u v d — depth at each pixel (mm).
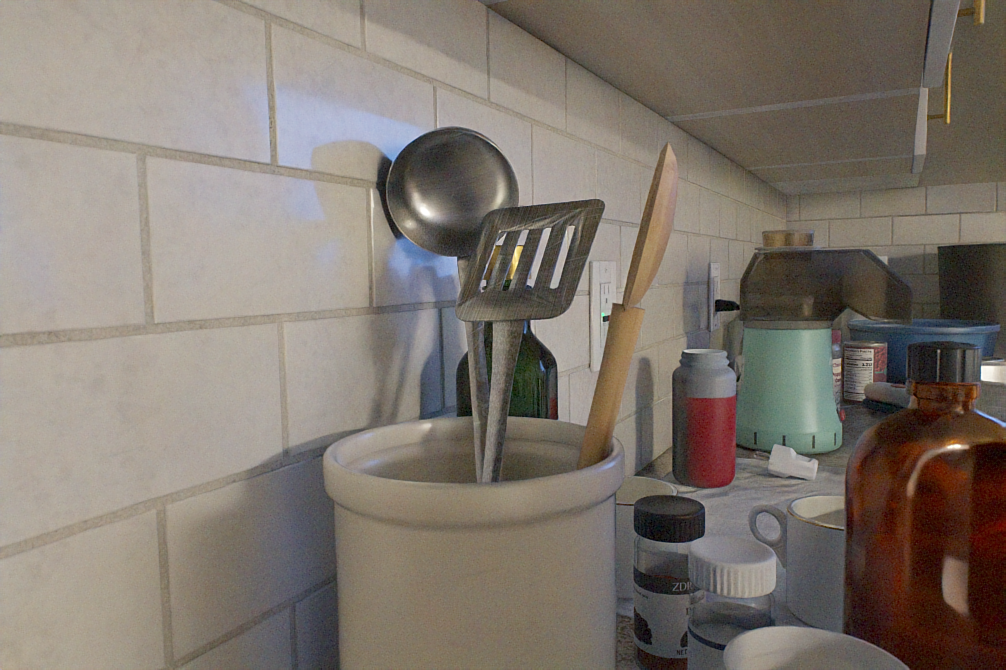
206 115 341
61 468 285
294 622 400
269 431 379
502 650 291
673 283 1051
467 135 461
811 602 517
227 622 358
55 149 280
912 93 879
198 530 342
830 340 1019
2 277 265
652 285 965
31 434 275
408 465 399
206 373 344
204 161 342
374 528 299
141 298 314
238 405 361
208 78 341
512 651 292
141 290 314
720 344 1336
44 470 279
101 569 301
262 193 372
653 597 455
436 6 505
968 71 1854
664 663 457
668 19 605
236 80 356
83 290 291
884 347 1345
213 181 345
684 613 451
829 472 913
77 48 287
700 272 1190
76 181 288
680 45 675
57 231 282
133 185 309
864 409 1318
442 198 488
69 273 286
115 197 302
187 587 337
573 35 641
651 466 960
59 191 282
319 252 409
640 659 472
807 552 517
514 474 409
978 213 1862
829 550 505
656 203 305
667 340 1034
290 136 388
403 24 473
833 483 866
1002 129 1830
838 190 1970
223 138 350
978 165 1860
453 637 290
